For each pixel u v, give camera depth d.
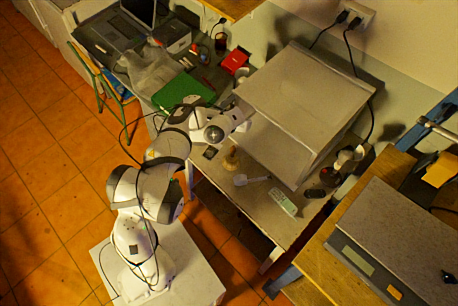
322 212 2.066
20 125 2.605
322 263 1.110
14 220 2.155
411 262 1.043
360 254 1.076
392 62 1.201
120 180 0.867
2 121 2.635
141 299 1.288
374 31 1.183
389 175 1.275
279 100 1.262
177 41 1.867
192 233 2.039
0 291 1.923
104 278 1.348
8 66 2.996
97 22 2.149
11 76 2.920
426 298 0.997
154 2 1.880
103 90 2.762
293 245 1.964
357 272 1.054
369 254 1.076
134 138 2.466
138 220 0.861
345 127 1.412
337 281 1.078
